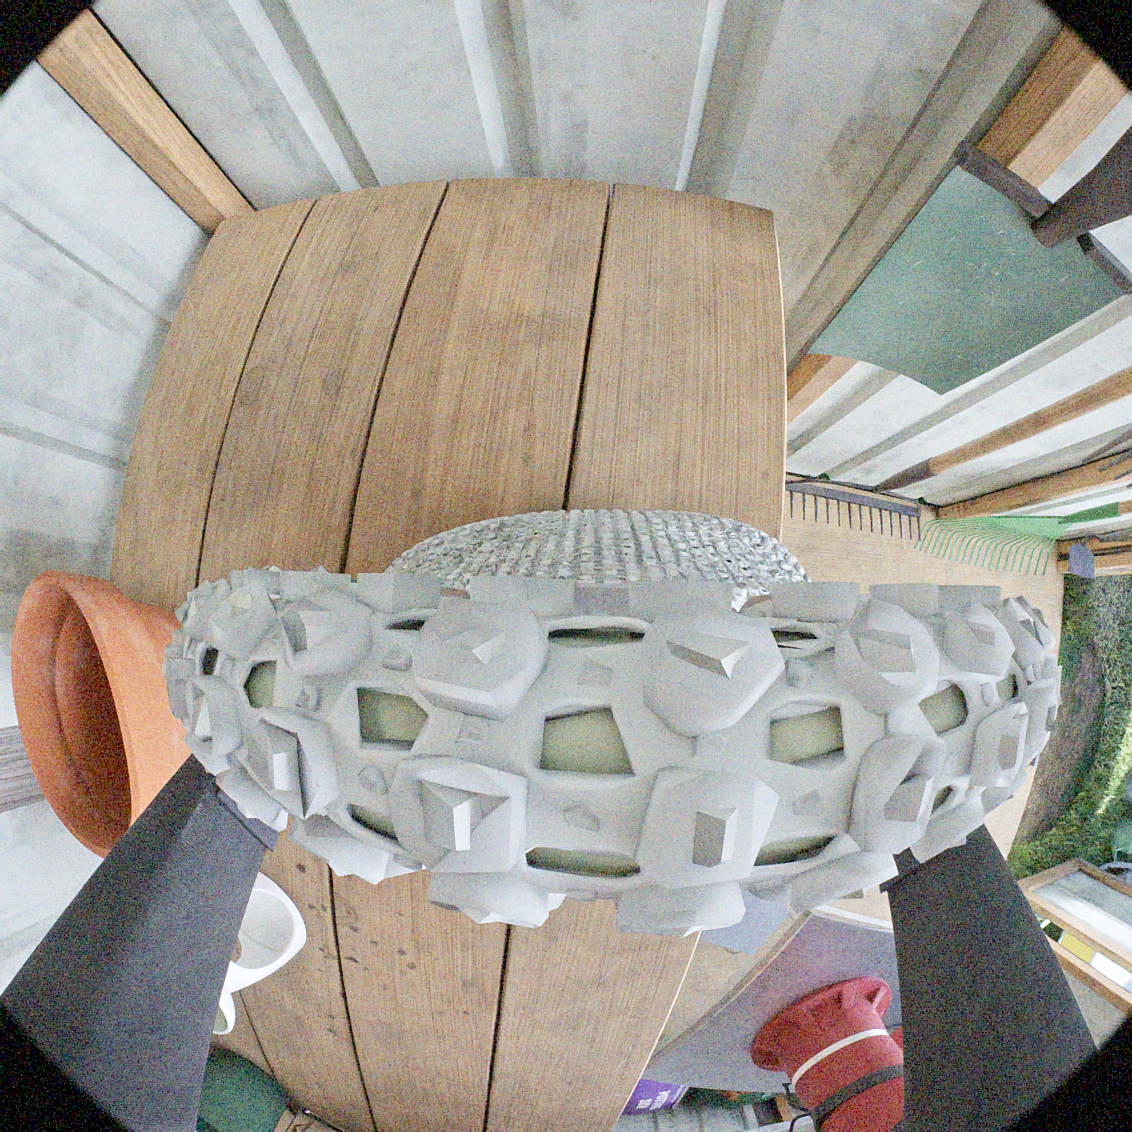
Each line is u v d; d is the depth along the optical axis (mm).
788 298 469
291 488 281
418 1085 233
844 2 107
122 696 135
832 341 386
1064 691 1050
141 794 132
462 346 284
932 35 98
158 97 156
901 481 694
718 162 309
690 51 190
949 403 599
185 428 290
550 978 246
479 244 291
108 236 218
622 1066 232
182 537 282
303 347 290
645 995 241
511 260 289
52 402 223
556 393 279
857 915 411
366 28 168
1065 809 994
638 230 288
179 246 313
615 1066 233
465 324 285
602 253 318
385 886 256
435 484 277
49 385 212
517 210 293
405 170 338
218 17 107
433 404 281
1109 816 896
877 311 321
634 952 246
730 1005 376
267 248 303
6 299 135
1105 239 155
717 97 238
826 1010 347
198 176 258
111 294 251
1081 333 292
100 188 179
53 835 199
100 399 278
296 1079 231
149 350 325
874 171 249
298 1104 224
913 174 240
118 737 206
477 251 291
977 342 301
